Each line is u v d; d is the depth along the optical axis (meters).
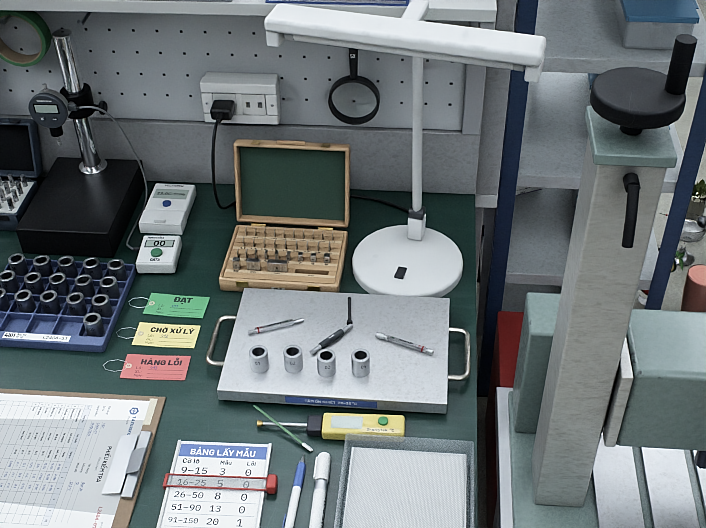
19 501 1.124
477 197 1.616
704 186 2.640
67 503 1.121
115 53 1.475
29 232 1.452
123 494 1.121
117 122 1.421
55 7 1.272
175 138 1.561
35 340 1.315
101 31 1.452
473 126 1.487
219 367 1.290
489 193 1.608
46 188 1.531
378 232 1.480
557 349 1.005
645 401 0.996
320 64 1.454
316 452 1.177
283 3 1.239
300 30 1.136
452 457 1.130
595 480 1.158
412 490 1.095
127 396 1.249
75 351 1.318
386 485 1.101
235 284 1.396
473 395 1.243
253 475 1.145
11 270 1.402
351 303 1.344
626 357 0.987
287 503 1.120
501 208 1.913
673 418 1.010
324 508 1.103
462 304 1.376
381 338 1.285
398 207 1.550
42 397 1.249
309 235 1.468
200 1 1.249
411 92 1.471
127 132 1.563
